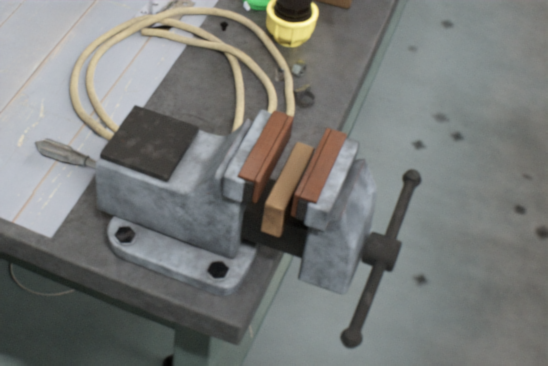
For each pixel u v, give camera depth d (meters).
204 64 1.219
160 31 1.247
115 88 1.182
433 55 2.621
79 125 1.133
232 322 0.933
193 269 0.959
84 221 1.027
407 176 0.991
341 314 1.986
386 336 1.943
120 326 1.755
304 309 1.997
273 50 1.227
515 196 2.233
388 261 0.908
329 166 0.882
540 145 2.362
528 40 2.679
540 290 2.023
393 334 1.947
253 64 1.202
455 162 2.317
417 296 2.019
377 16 1.298
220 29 1.271
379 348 1.921
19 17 1.284
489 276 2.055
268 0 1.299
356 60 1.229
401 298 2.016
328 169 0.879
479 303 2.001
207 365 1.065
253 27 1.262
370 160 2.322
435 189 2.251
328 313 1.989
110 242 0.987
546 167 2.304
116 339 1.734
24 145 1.108
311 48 1.245
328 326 1.964
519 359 1.890
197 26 1.274
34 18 1.282
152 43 1.246
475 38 2.680
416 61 2.600
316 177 0.871
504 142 2.370
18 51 1.232
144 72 1.204
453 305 1.999
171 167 0.944
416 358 1.901
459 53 2.629
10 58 1.221
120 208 0.993
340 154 0.900
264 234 0.947
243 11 1.301
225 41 1.253
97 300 1.799
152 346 1.724
